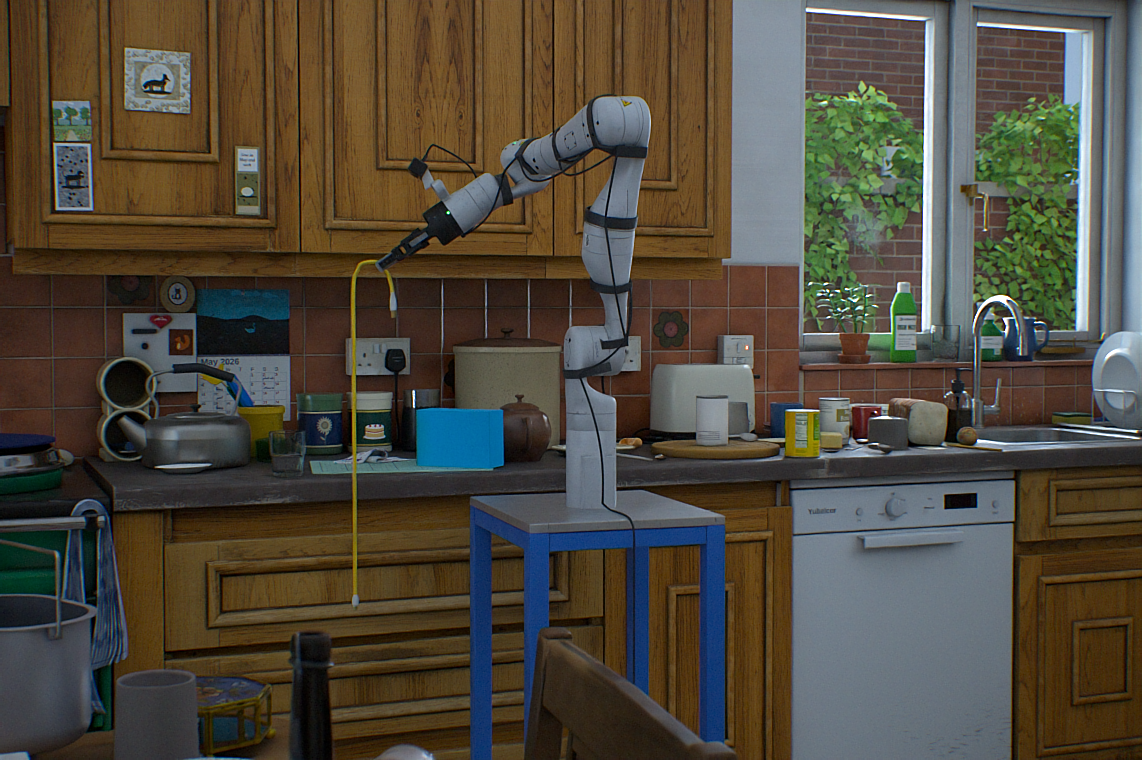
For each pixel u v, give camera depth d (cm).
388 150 337.0
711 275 372.3
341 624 307.6
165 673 166.1
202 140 322.4
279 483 299.5
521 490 317.7
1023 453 363.4
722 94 365.9
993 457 360.2
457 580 316.9
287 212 329.4
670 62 360.3
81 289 347.5
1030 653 369.4
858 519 351.5
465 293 380.4
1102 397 428.2
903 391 428.0
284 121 328.4
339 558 306.4
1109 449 372.6
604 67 354.7
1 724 157.8
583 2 351.9
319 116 331.1
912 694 359.2
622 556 329.4
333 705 308.5
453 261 348.5
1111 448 372.9
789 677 345.6
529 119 347.7
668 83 360.6
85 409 348.9
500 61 345.5
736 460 338.8
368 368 368.6
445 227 295.7
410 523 316.3
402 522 315.8
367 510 312.9
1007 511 366.4
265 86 326.5
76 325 347.4
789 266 413.4
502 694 320.8
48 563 284.7
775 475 339.3
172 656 297.9
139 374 349.5
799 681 348.0
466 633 321.7
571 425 285.7
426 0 338.7
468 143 343.6
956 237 445.1
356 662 309.0
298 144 329.7
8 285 341.9
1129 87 463.5
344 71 332.7
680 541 272.7
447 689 317.1
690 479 331.8
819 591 349.0
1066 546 377.2
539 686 165.4
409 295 375.3
